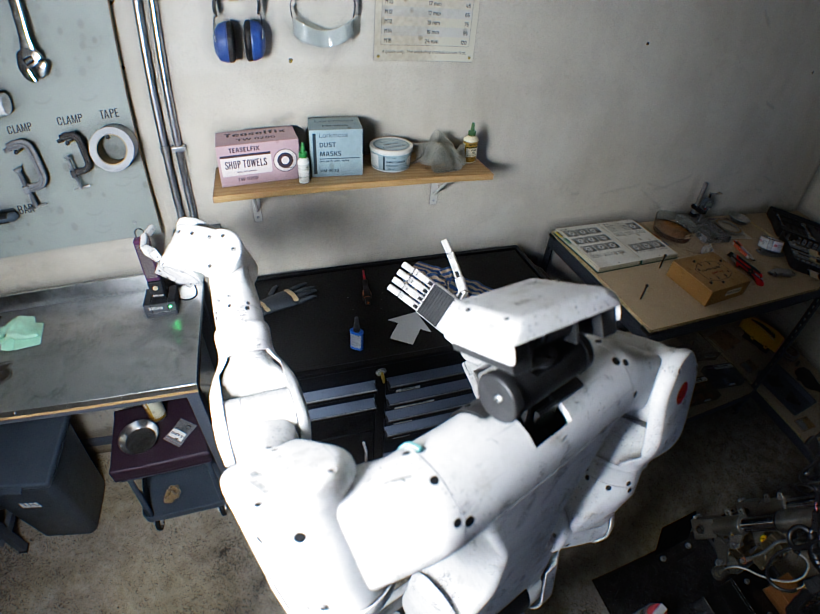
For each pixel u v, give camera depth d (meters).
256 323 0.662
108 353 1.139
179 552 1.515
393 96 1.235
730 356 2.237
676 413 0.514
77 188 1.054
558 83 1.346
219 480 1.679
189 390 1.092
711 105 1.564
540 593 0.685
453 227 1.597
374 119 1.263
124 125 1.032
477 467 0.358
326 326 1.277
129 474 1.341
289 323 1.278
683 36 1.339
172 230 1.290
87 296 1.302
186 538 1.560
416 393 1.295
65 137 0.962
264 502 0.323
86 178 1.079
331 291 1.402
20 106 0.908
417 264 1.542
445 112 1.310
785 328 2.378
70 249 1.216
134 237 1.230
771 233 1.895
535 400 0.367
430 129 1.333
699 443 2.013
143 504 1.482
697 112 1.568
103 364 1.107
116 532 1.537
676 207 1.879
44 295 1.248
